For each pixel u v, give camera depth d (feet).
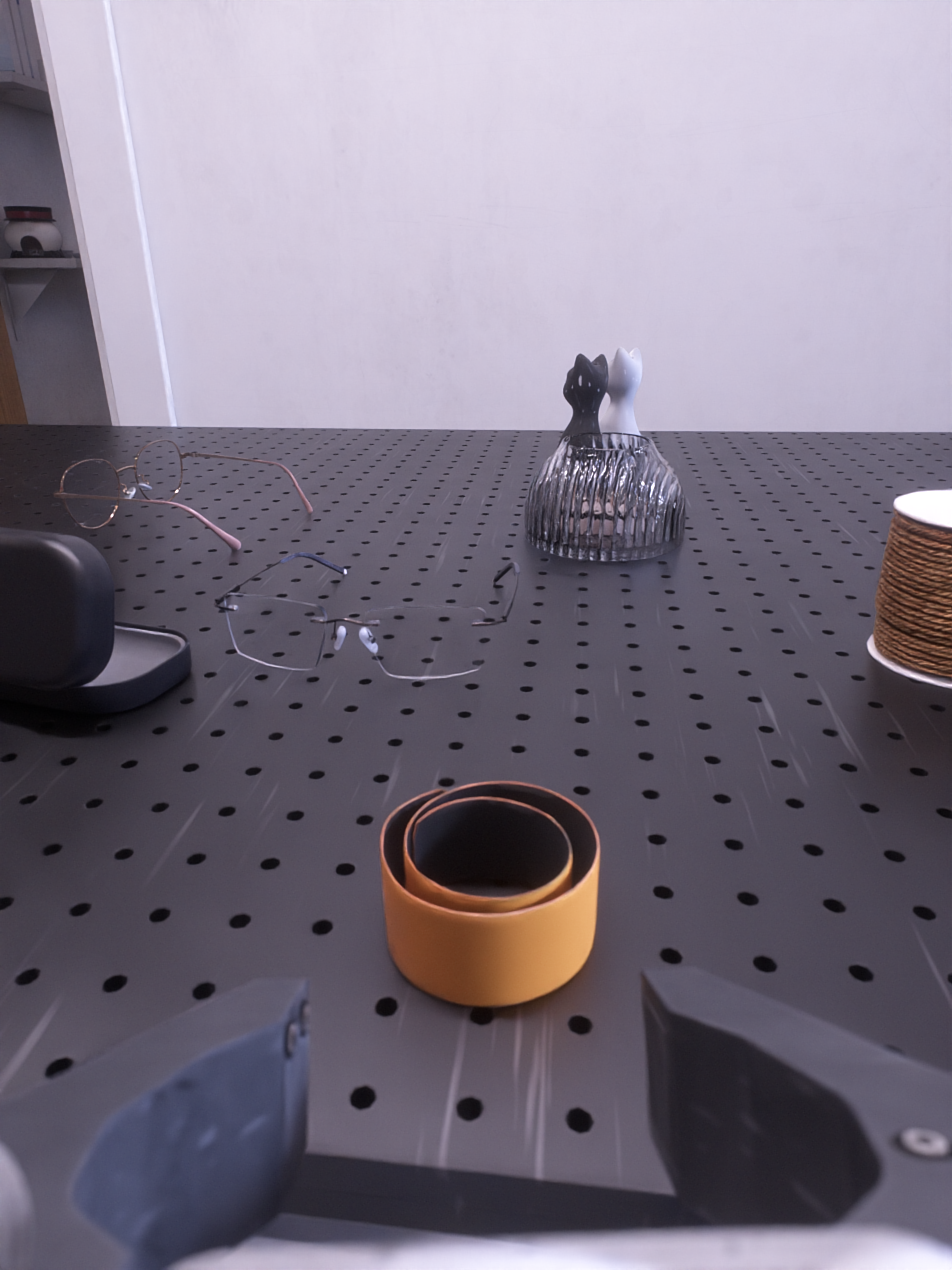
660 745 1.104
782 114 2.906
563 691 1.245
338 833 0.944
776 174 2.976
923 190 2.939
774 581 1.653
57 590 1.092
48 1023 0.716
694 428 3.345
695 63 2.883
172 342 3.486
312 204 3.211
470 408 3.429
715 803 0.986
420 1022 0.709
